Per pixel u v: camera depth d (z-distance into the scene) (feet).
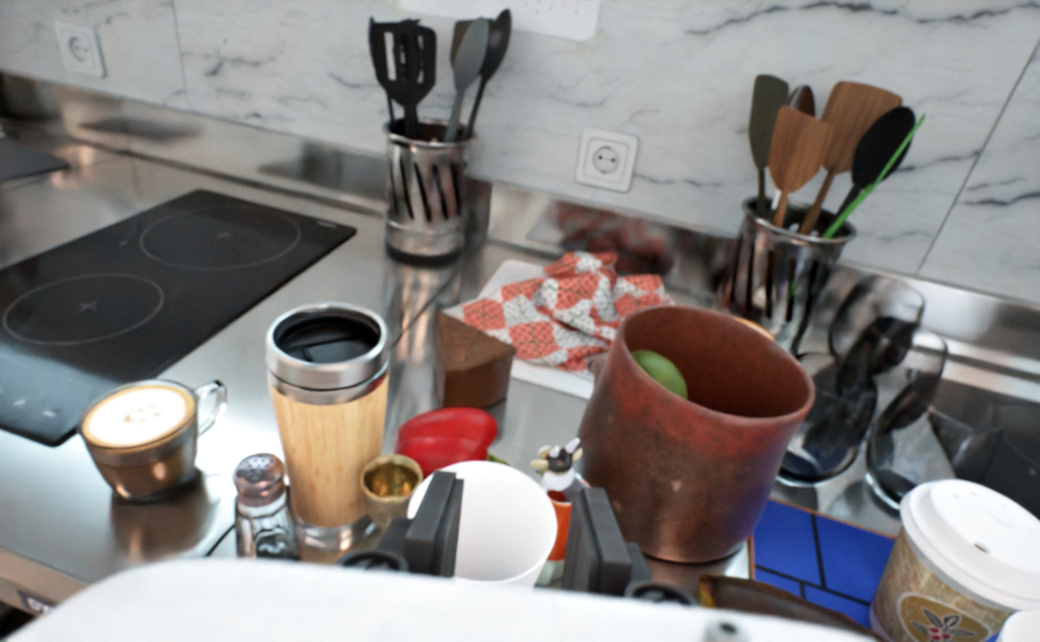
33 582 1.459
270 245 2.843
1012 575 1.206
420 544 0.341
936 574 1.294
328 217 3.227
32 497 1.552
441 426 1.633
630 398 1.525
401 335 2.395
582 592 0.362
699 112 2.679
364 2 2.896
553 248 3.116
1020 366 2.694
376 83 3.068
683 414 1.425
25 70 3.703
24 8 3.494
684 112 2.698
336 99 3.175
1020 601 1.199
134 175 3.390
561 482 1.431
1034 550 1.257
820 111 2.535
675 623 0.211
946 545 1.275
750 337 1.801
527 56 2.788
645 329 1.837
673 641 0.199
